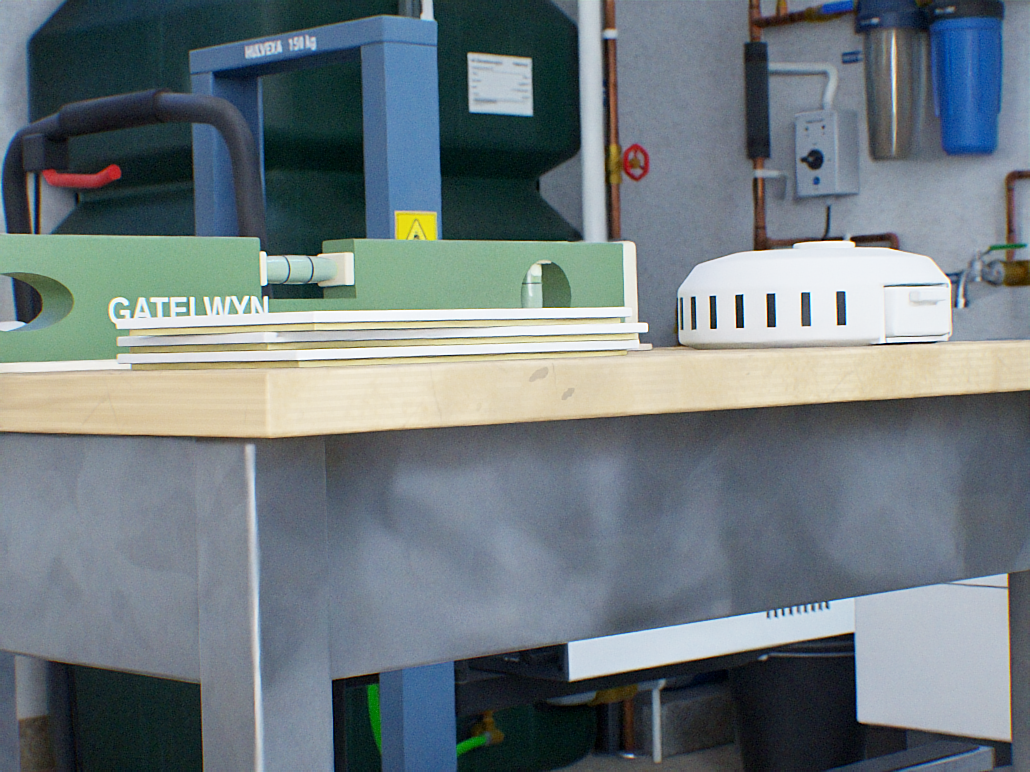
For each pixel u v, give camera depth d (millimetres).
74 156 4058
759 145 4534
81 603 695
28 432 695
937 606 1787
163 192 3988
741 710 3975
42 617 712
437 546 681
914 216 4391
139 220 3973
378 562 665
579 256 1048
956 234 4322
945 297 872
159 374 641
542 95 4075
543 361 675
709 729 4306
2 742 1516
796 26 4585
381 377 631
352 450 658
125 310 873
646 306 4912
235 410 615
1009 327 4243
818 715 3902
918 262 879
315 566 640
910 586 841
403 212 2101
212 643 640
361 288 956
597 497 728
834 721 3910
